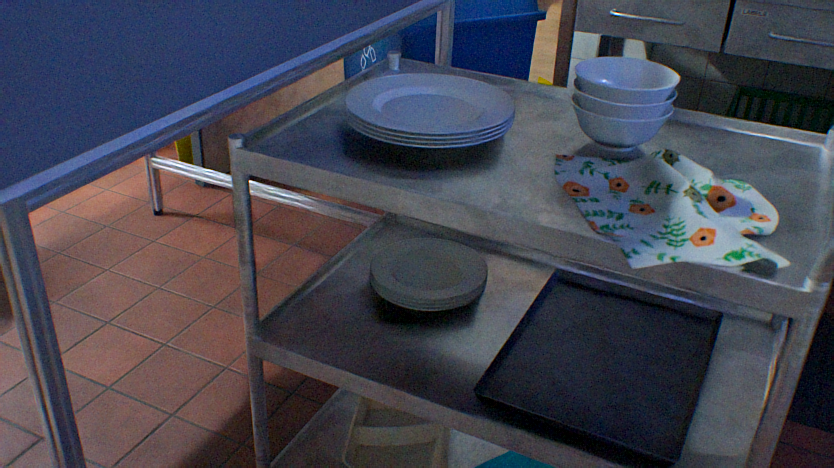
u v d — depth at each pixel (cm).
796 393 202.8
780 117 288.2
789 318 232.0
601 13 238.9
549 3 557.8
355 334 134.2
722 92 293.6
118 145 107.0
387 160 115.5
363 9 154.6
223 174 255.8
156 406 192.7
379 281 140.7
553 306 142.5
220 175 256.2
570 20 244.6
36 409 190.6
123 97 104.9
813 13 213.8
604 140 118.3
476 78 146.1
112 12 99.7
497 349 131.7
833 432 191.2
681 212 99.0
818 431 191.7
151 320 222.9
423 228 165.9
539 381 124.5
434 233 164.8
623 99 113.3
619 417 117.9
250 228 120.7
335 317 138.2
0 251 98.6
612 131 116.1
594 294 146.2
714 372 128.1
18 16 88.1
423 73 136.0
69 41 95.0
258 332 130.1
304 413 192.1
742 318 141.4
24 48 89.8
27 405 191.7
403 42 237.3
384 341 132.7
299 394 197.9
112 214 275.4
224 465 176.9
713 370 128.5
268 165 112.1
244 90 128.5
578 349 131.8
